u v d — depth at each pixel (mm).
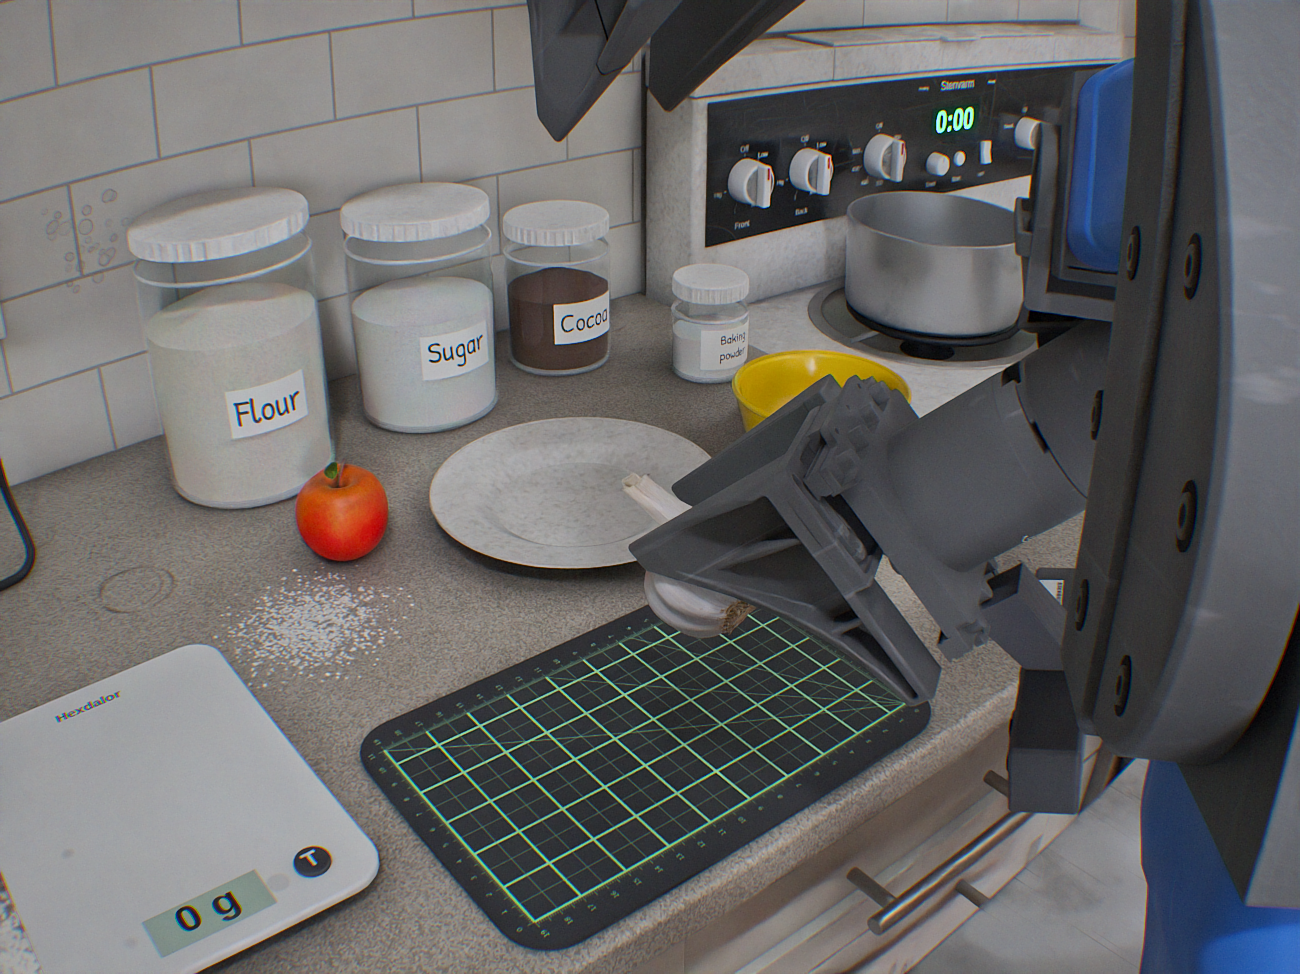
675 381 984
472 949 484
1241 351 88
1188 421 98
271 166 867
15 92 706
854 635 417
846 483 382
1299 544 86
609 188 1088
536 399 953
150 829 511
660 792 568
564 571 740
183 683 606
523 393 963
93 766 545
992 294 1033
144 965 440
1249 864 93
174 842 505
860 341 1141
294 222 741
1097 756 873
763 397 884
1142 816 140
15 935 463
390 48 887
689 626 461
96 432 859
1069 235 305
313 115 871
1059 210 318
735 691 635
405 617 694
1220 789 107
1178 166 110
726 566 429
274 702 623
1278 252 89
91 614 687
